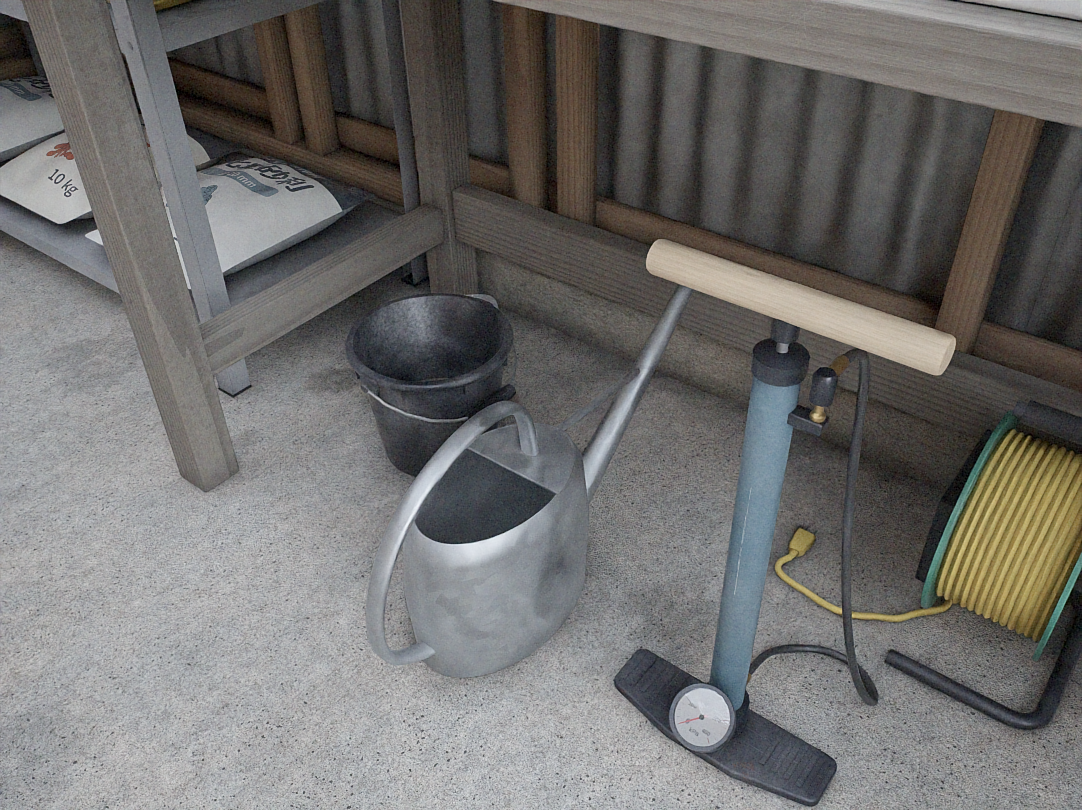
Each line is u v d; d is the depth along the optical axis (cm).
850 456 86.3
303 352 164.0
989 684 110.2
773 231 142.2
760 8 48.3
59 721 108.5
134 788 102.0
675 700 100.1
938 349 66.2
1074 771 101.7
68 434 148.0
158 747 105.8
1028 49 41.9
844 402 138.0
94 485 138.9
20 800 101.2
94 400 154.6
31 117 197.2
